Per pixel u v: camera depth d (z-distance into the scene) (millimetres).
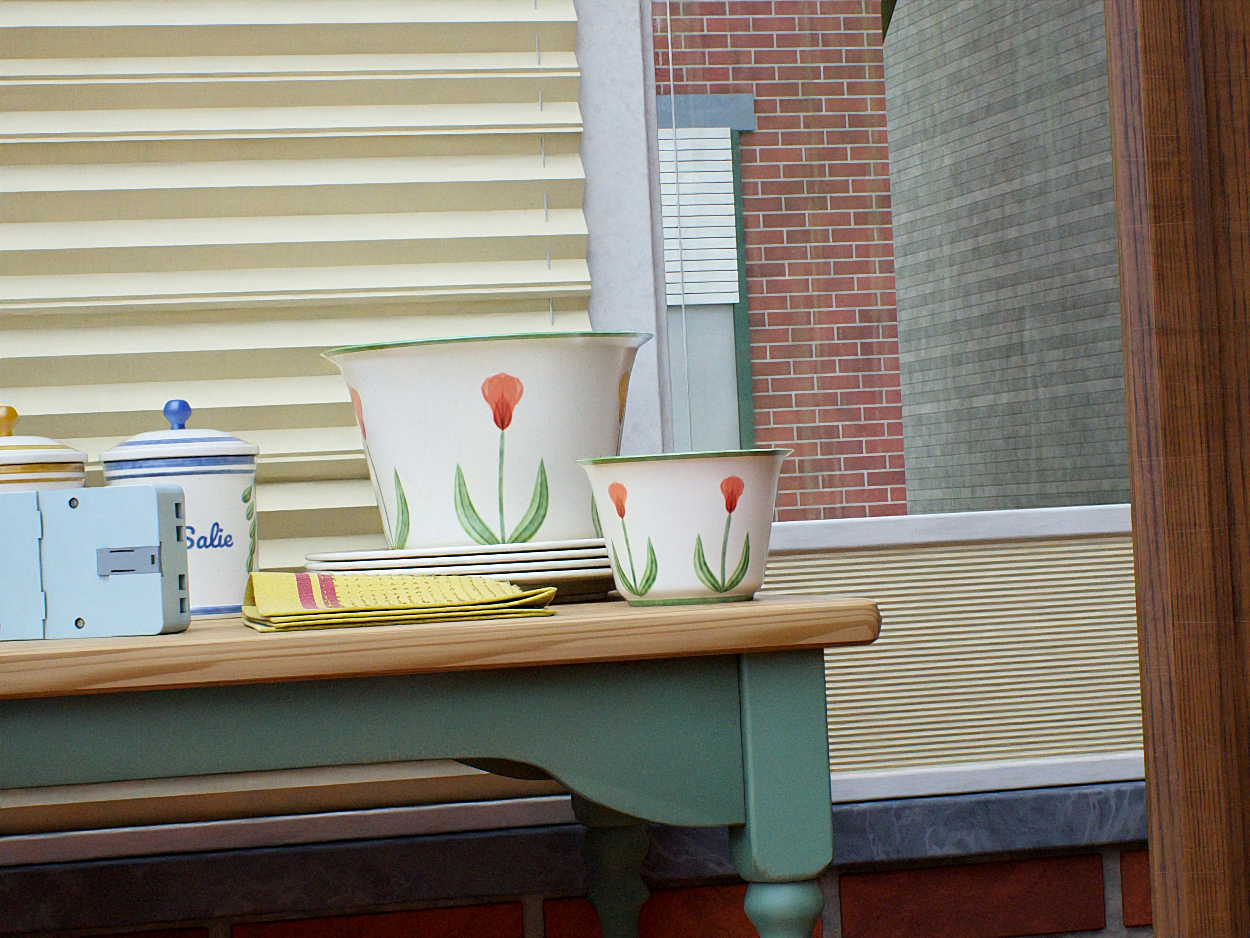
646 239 2111
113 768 1562
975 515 2142
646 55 2128
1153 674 1507
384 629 1573
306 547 2039
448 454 1832
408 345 1818
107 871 1974
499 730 1612
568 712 1622
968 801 2120
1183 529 1508
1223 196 1532
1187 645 1507
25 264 1996
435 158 2071
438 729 1604
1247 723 1528
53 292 1996
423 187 2058
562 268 2084
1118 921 2163
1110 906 2162
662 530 1675
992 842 2123
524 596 1614
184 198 2020
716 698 1642
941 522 2136
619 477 1681
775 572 2110
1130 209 1510
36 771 1553
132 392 2013
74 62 2012
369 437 1871
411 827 2038
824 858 1647
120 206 2013
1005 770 2143
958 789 2134
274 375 2040
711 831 2074
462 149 2074
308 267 2046
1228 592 1517
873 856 2101
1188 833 1505
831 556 2119
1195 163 1516
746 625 1616
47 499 1647
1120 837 2147
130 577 1628
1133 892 2162
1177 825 1505
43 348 1994
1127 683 2173
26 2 2007
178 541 1650
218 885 1991
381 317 2060
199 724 1574
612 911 1988
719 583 1680
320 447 2036
